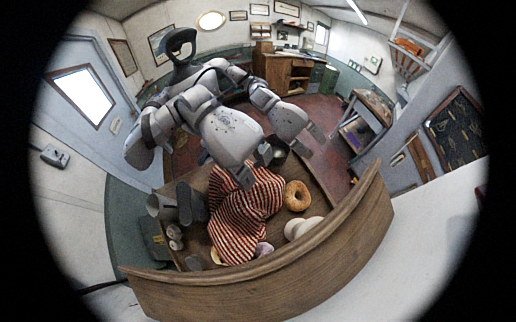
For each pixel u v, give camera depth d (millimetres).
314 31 1017
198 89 135
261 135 170
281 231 282
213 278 51
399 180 428
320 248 77
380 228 65
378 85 932
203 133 140
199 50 909
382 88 873
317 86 2008
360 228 78
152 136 122
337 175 1229
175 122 156
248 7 469
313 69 1543
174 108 144
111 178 216
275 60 1182
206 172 376
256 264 70
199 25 519
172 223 274
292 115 236
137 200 424
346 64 1361
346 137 1252
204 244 253
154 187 763
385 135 557
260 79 333
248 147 154
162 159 1126
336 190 1136
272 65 1249
